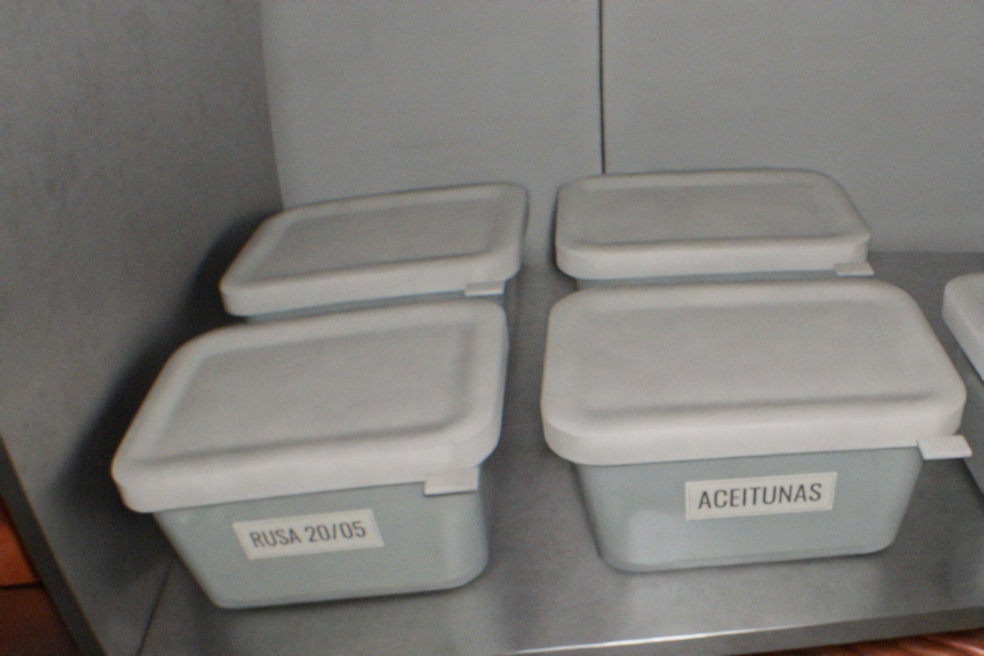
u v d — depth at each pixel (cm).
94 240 34.9
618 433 39.9
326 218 57.6
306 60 59.5
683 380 44.1
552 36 64.4
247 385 41.6
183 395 40.7
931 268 79.9
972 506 55.1
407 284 51.3
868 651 91.3
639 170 73.9
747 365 45.5
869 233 58.6
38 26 26.8
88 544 35.6
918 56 71.9
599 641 44.8
